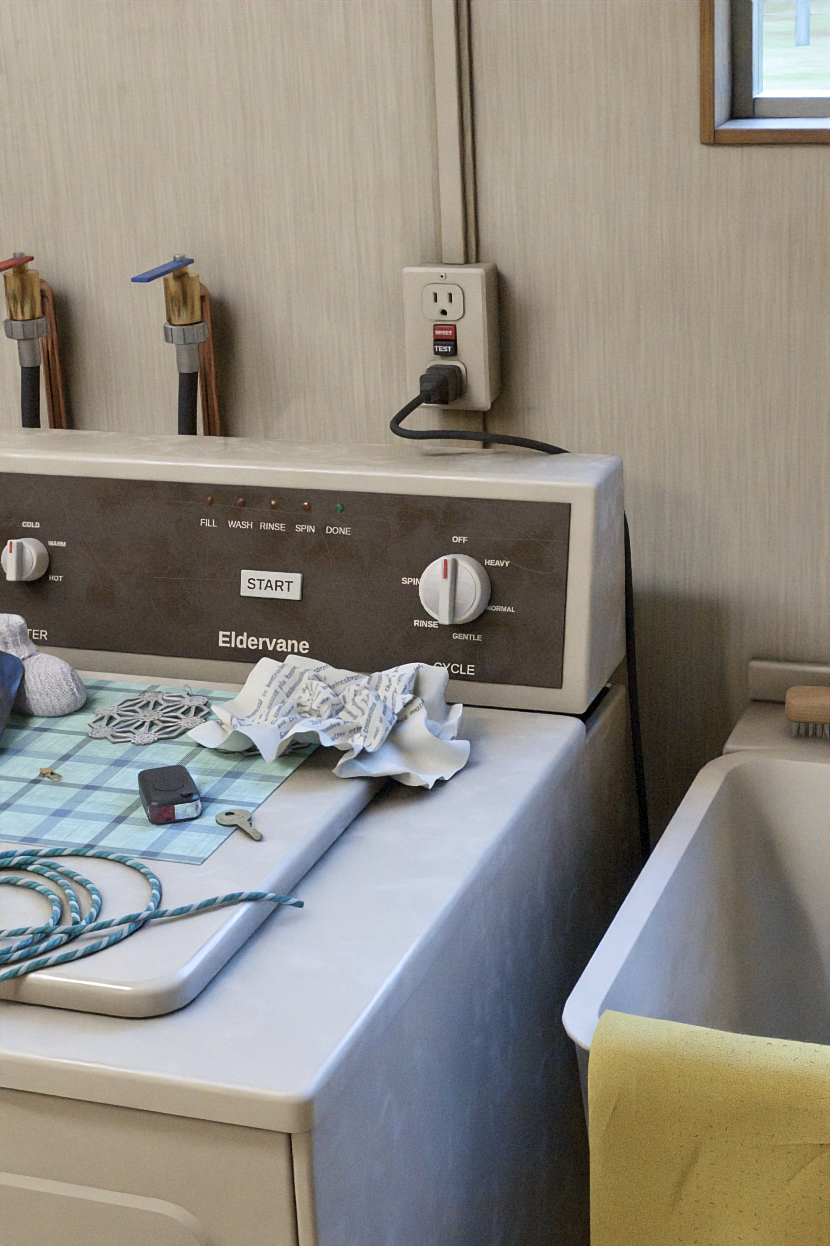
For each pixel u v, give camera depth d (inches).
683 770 73.56
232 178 72.07
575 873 63.65
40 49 72.89
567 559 63.38
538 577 63.70
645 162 67.27
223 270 73.27
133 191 73.44
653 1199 51.82
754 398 68.54
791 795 66.93
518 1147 60.02
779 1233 50.78
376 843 55.96
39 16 72.51
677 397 69.38
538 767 60.07
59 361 75.90
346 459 66.42
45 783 58.52
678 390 69.29
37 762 59.91
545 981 61.41
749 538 70.10
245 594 66.71
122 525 68.12
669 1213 51.85
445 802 58.16
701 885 62.89
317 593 66.07
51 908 51.57
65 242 74.93
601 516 63.54
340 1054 46.45
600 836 66.10
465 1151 55.43
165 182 72.93
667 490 70.51
